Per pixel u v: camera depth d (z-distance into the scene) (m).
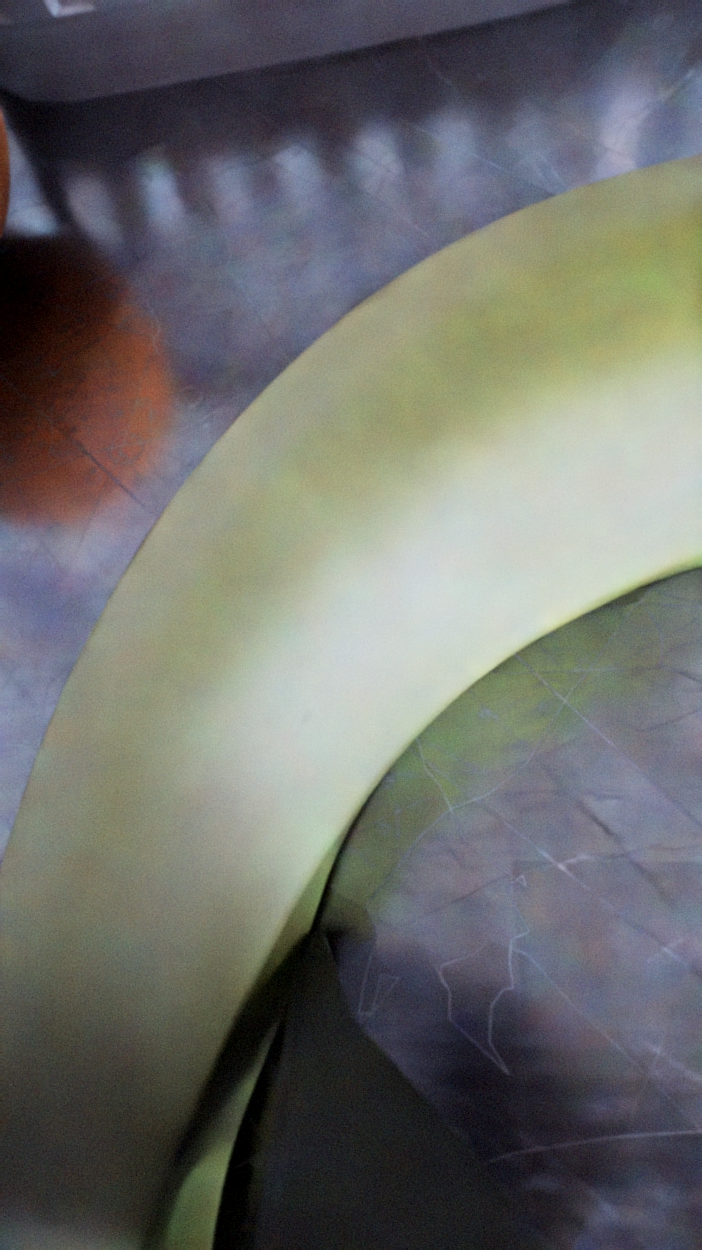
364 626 0.083
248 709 0.082
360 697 0.084
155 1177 0.082
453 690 0.087
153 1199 0.082
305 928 0.105
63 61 0.175
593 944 0.108
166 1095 0.081
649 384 0.079
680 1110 0.100
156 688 0.084
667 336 0.079
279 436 0.089
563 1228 0.099
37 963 0.081
